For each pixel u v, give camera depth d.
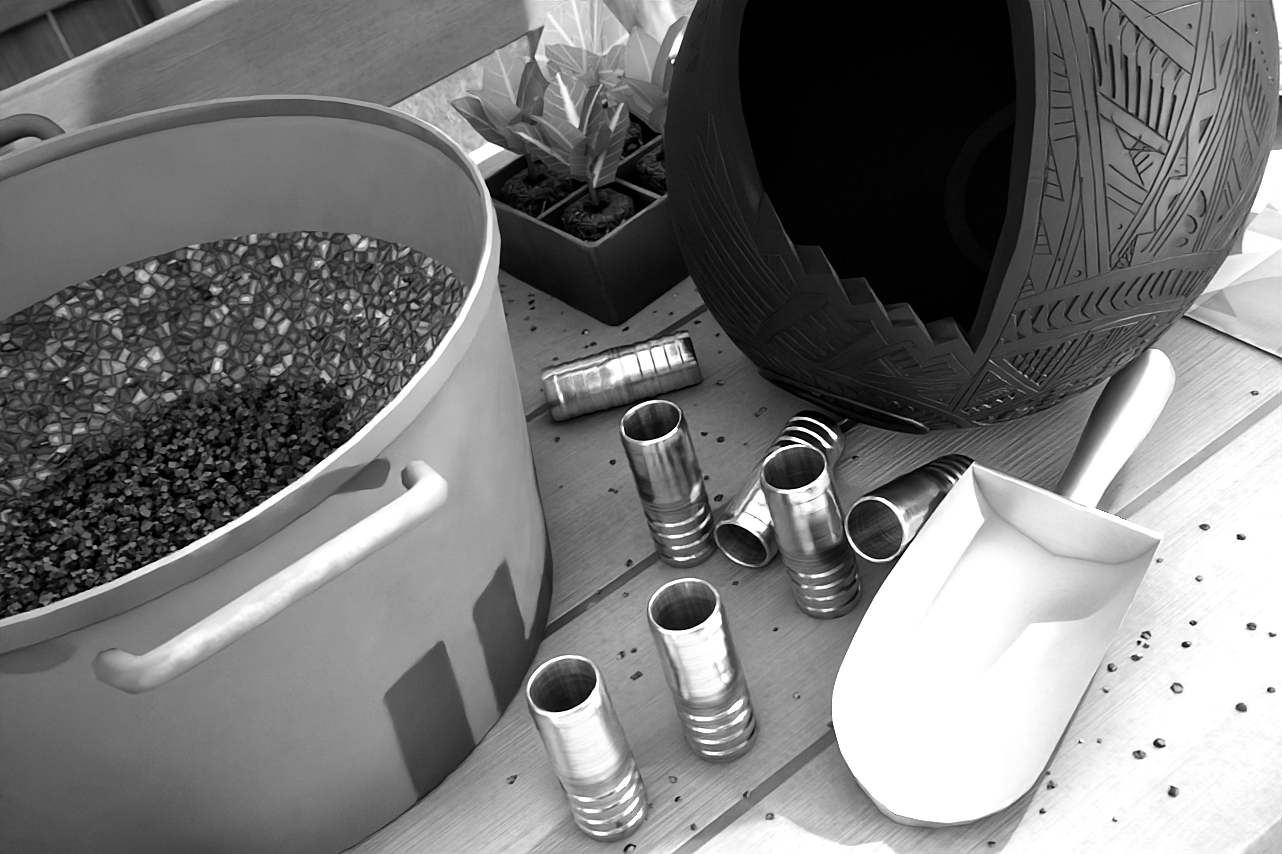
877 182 0.742
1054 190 0.533
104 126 0.669
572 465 0.701
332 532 0.479
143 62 0.785
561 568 0.653
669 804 0.551
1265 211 0.726
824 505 0.562
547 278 0.796
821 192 0.739
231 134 0.667
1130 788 0.517
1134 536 0.565
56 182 0.673
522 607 0.595
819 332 0.591
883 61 0.734
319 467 0.460
